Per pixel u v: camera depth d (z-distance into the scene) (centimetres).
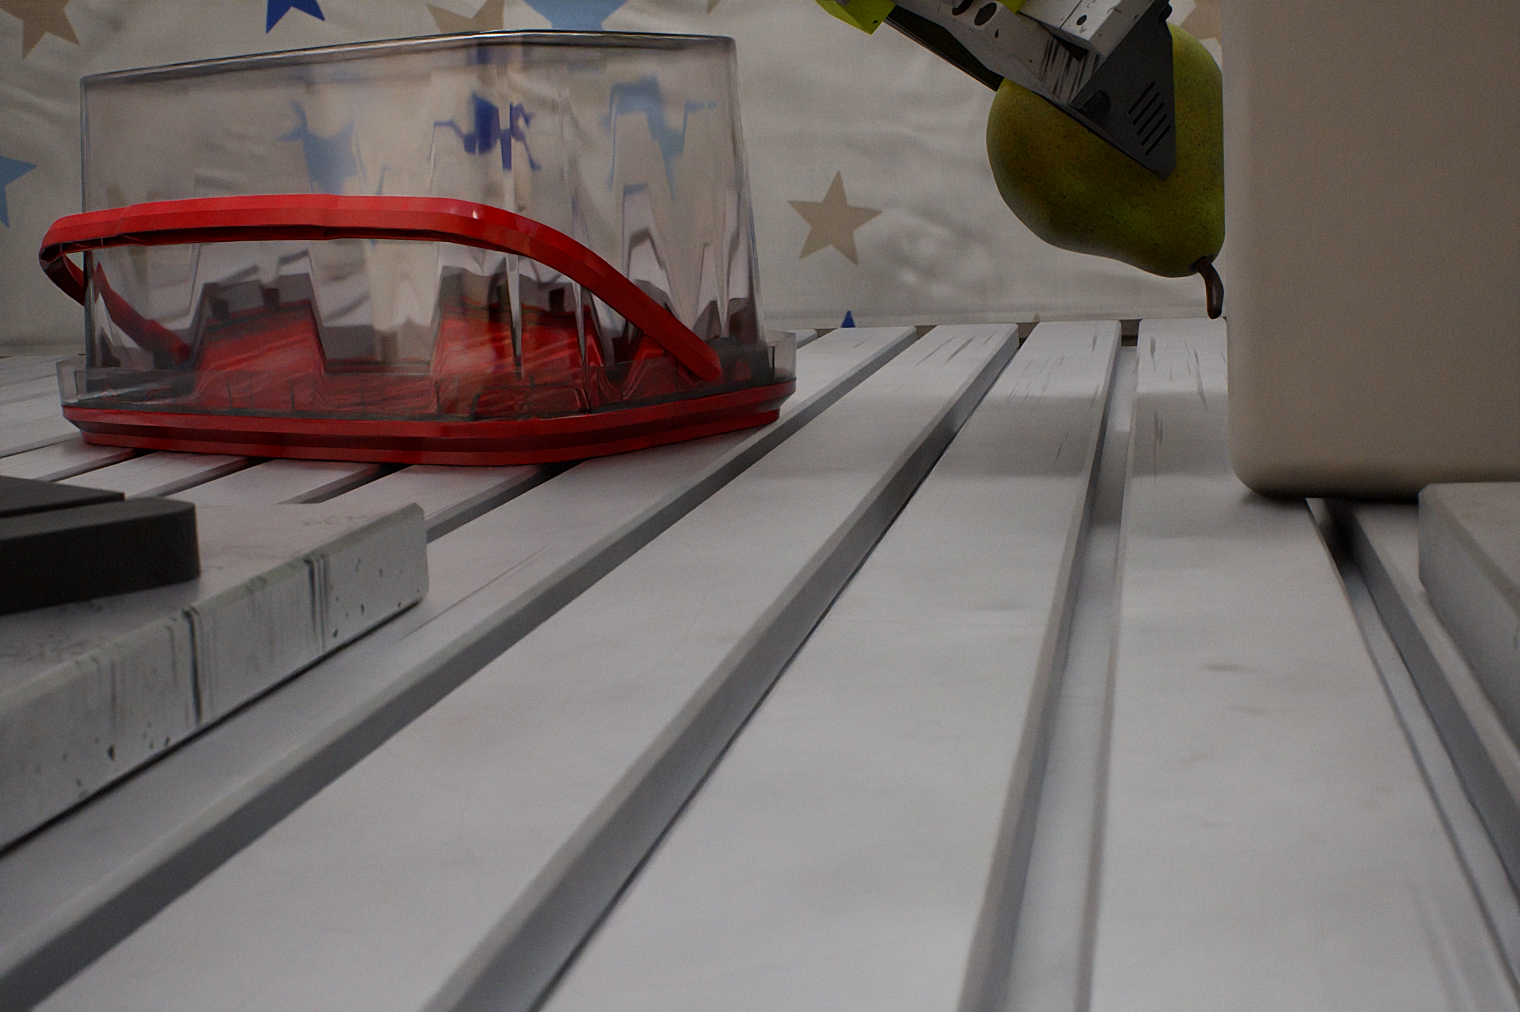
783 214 98.2
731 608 35.2
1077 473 48.8
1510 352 40.7
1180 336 85.8
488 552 41.6
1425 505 33.1
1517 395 40.8
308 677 31.4
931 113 96.4
